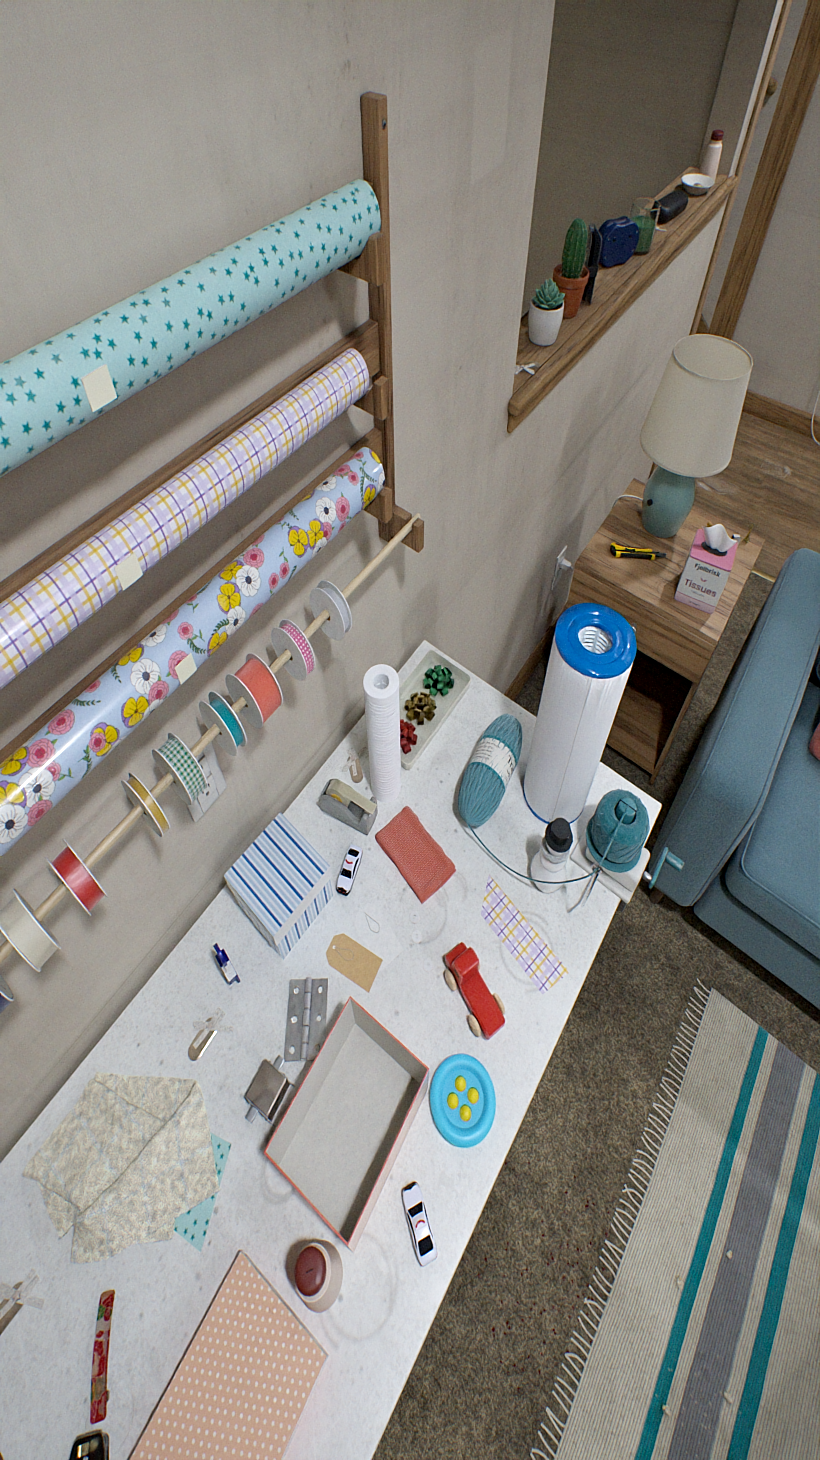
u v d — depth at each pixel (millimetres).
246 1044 925
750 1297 1356
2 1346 746
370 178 726
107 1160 824
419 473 1104
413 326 925
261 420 663
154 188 540
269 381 733
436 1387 1290
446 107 805
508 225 1036
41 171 468
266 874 972
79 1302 767
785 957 1524
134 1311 762
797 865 1439
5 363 445
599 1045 1640
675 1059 1617
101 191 507
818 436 3149
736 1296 1358
